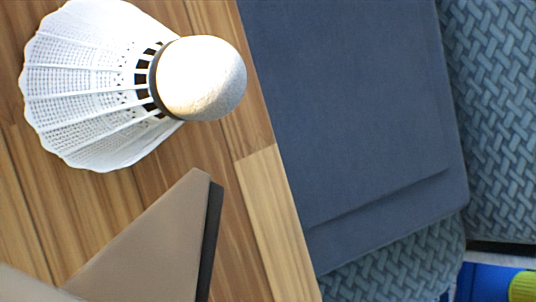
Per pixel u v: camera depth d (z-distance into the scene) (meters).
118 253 0.099
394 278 0.904
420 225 0.859
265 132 0.482
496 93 0.923
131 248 0.101
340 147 0.802
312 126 0.787
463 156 0.972
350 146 0.807
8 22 0.414
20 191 0.418
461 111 0.956
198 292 0.104
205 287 0.105
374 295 0.892
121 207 0.442
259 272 0.481
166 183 0.454
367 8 0.812
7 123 0.415
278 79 0.768
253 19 0.754
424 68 0.846
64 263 0.428
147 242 0.103
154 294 0.096
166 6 0.453
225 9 0.470
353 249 0.819
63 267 0.428
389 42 0.825
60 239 0.427
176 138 0.456
